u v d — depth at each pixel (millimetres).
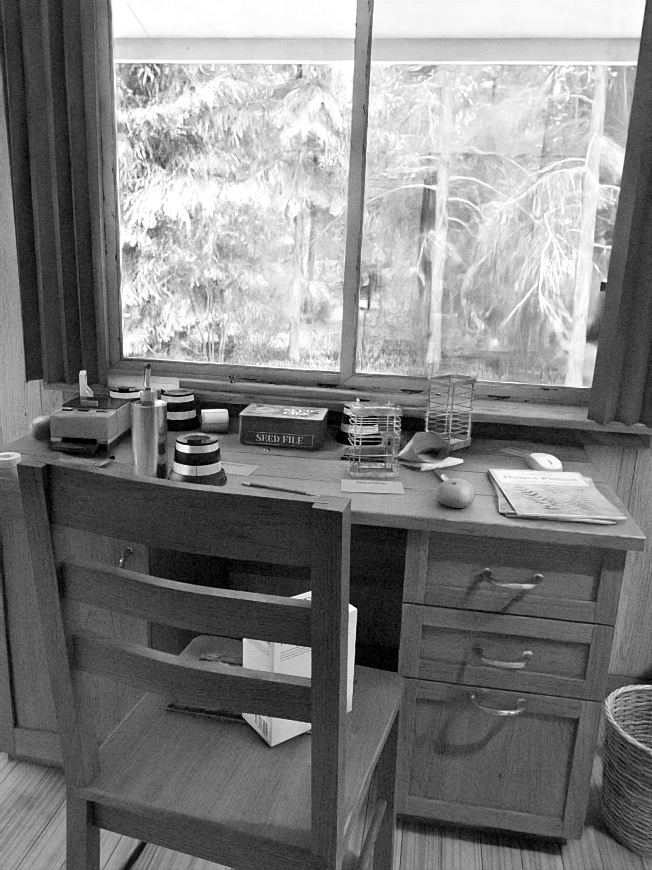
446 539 1333
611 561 1294
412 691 1424
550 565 1322
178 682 882
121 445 1673
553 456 1631
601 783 1699
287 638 819
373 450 1678
